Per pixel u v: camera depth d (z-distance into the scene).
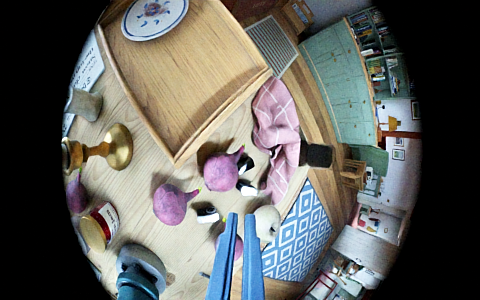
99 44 0.123
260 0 0.788
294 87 1.384
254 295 0.053
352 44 0.813
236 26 0.256
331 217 2.101
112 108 0.177
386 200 1.976
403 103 0.714
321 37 1.057
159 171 0.237
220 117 0.215
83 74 0.109
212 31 0.253
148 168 0.226
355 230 2.349
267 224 0.281
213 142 0.285
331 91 1.465
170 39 0.214
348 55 0.936
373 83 0.988
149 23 0.177
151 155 0.228
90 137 0.149
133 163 0.210
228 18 0.249
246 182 0.326
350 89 1.192
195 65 0.246
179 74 0.234
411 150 1.600
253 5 0.819
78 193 0.102
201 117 0.262
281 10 1.223
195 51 0.242
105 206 0.152
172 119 0.237
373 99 1.000
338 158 1.989
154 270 0.187
